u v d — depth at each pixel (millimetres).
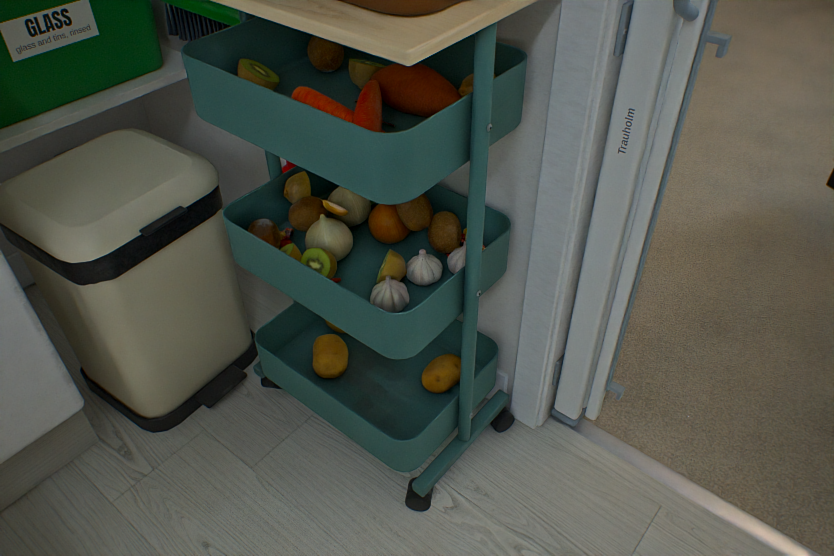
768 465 1168
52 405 1048
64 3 1084
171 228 1055
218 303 1223
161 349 1148
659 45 741
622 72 786
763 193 1805
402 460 1031
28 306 948
